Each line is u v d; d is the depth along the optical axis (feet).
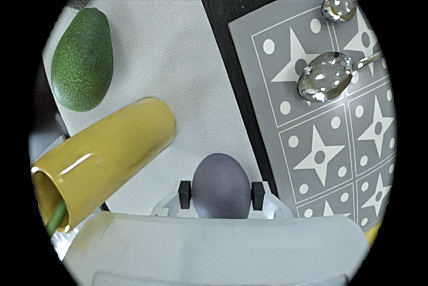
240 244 0.309
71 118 0.611
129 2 0.492
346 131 0.536
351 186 0.587
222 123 0.573
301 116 0.536
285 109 0.534
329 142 0.550
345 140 0.544
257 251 0.295
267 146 0.570
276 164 0.585
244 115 0.565
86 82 0.408
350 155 0.556
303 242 0.301
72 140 0.250
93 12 0.423
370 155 0.550
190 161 0.619
